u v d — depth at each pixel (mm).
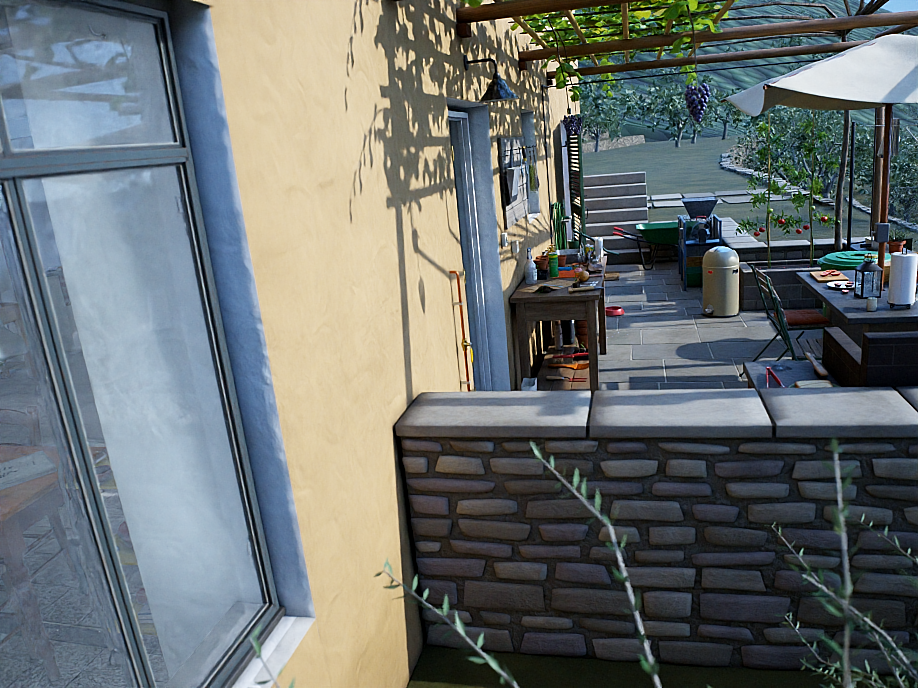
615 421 2260
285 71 1718
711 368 5467
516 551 2472
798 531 2206
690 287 8283
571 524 2385
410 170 2688
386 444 2364
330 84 1978
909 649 2243
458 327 3344
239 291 1589
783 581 2261
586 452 2293
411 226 2688
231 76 1484
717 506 2245
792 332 6178
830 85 3512
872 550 2175
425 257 2856
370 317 2246
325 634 1863
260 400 1661
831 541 2184
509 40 5004
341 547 1979
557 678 2455
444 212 3152
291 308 1729
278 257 1672
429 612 2622
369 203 2261
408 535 2558
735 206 11494
